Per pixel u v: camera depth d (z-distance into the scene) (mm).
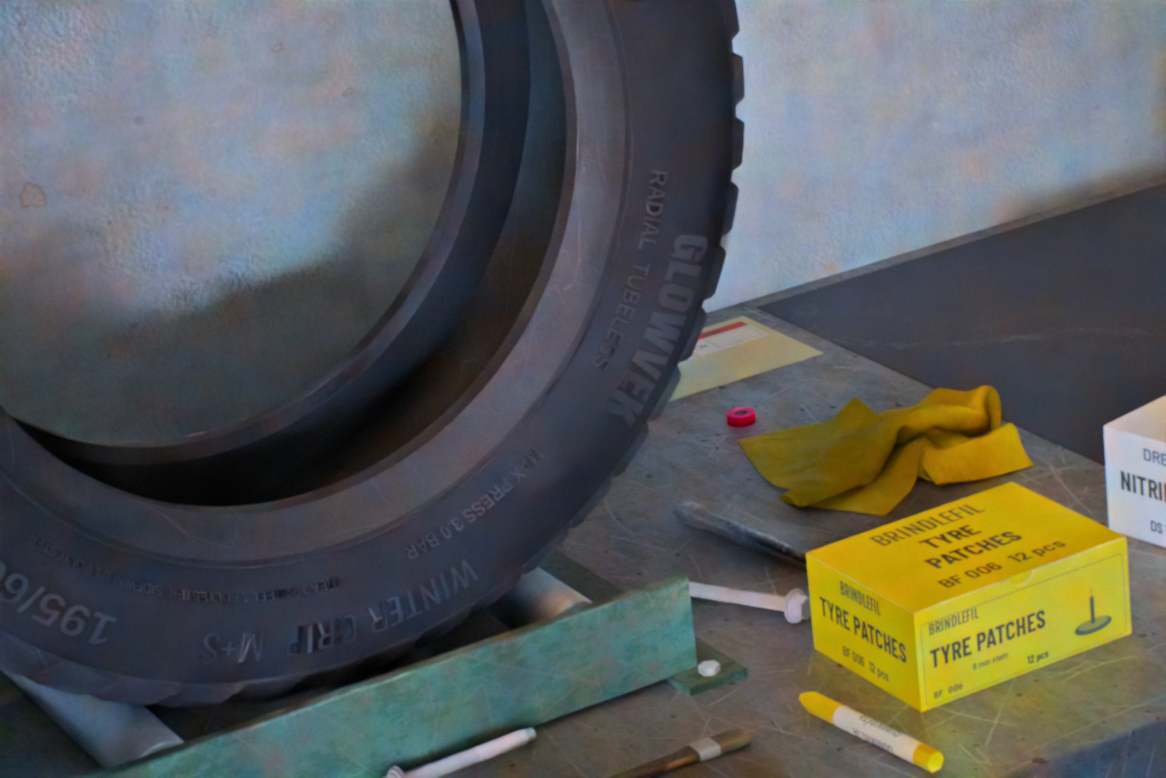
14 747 1967
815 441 2271
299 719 1830
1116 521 2077
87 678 1805
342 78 2336
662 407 1950
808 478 2187
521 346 1903
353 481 1879
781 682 1938
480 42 1991
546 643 1899
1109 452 2063
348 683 1999
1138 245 2571
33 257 2255
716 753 1857
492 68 2014
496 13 2017
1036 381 2331
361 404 2044
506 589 1931
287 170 2333
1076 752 1822
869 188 2589
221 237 2321
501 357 1906
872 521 2139
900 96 2580
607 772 1857
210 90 2288
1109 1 2658
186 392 2339
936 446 2226
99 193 2267
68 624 1776
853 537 1966
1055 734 1842
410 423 2070
